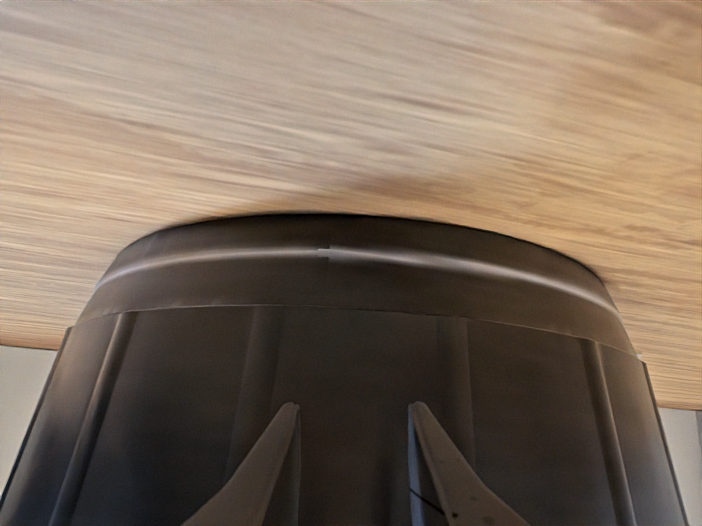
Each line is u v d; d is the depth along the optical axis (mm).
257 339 135
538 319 150
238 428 126
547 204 144
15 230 187
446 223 160
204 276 152
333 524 115
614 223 153
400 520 116
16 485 157
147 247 176
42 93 109
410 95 103
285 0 82
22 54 98
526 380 138
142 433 133
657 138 112
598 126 109
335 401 127
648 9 80
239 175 138
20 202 163
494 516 68
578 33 85
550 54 90
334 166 131
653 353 330
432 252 151
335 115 111
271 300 141
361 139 119
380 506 117
